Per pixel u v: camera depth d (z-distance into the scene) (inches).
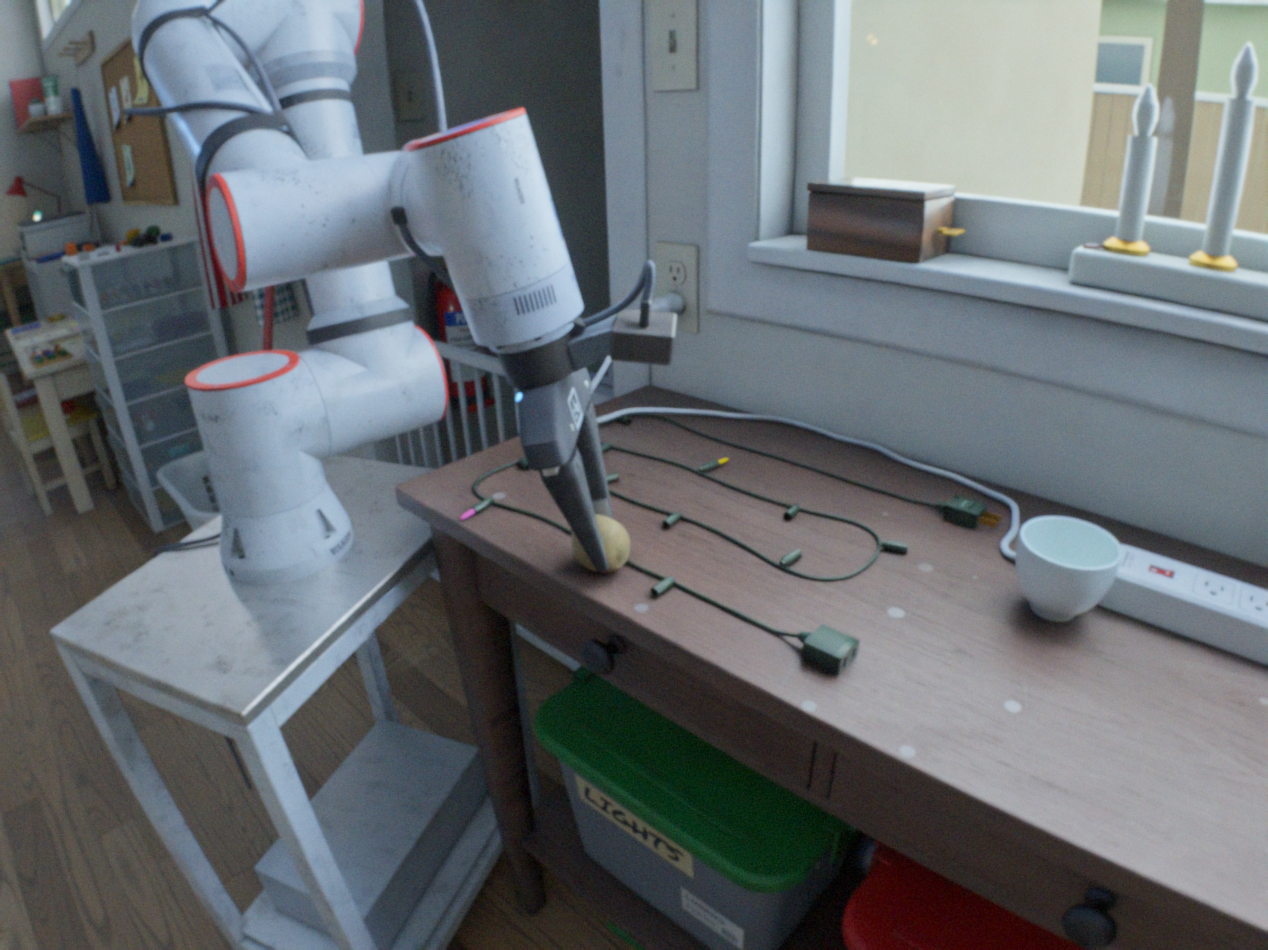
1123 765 15.78
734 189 33.02
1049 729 17.11
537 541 26.14
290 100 26.99
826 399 34.00
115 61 94.05
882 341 30.76
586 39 78.36
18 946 36.89
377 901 33.67
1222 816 14.00
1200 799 14.53
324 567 29.80
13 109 138.44
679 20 31.66
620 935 38.96
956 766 16.33
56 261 111.41
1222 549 24.02
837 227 29.52
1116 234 23.97
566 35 76.23
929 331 29.15
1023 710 17.79
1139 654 19.29
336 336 29.13
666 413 36.82
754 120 31.13
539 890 42.45
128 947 38.17
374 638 45.76
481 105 71.46
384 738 43.74
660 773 31.32
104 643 24.99
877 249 28.76
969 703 18.18
